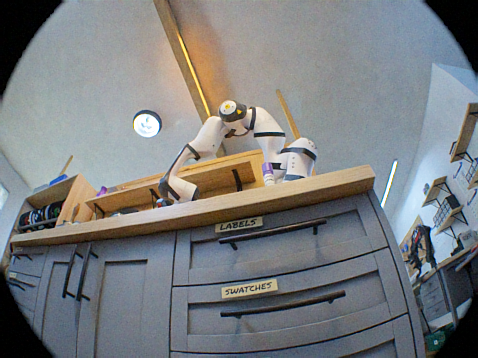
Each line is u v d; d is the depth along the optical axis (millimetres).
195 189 980
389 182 2658
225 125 1011
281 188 481
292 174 790
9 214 2154
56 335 365
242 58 1762
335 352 275
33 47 1239
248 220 484
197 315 385
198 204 508
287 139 2380
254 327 349
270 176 546
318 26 1459
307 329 318
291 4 1346
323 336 302
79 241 579
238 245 472
